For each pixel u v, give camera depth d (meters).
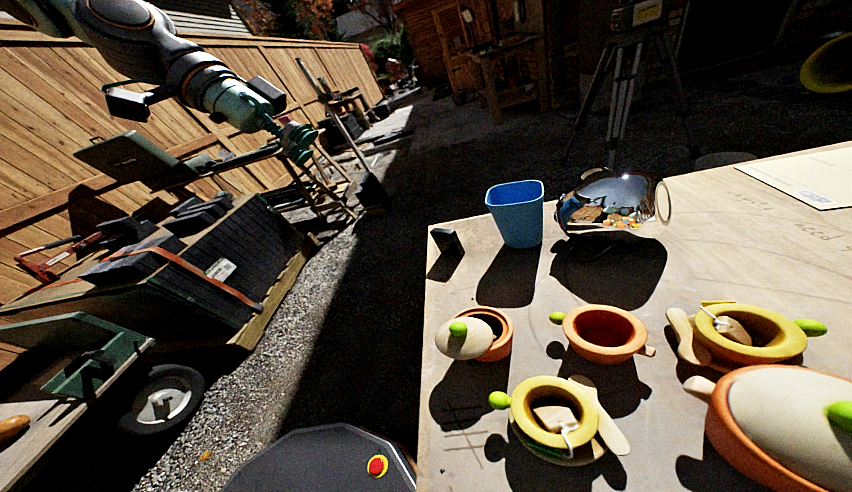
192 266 1.251
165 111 2.523
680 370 0.219
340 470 0.648
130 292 1.128
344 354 1.220
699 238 0.317
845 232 0.273
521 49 2.868
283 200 2.427
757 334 0.210
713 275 0.276
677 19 2.588
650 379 0.220
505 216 0.336
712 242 0.308
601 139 2.251
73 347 1.123
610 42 1.289
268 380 1.227
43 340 1.075
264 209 1.772
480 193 2.086
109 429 0.954
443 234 0.384
